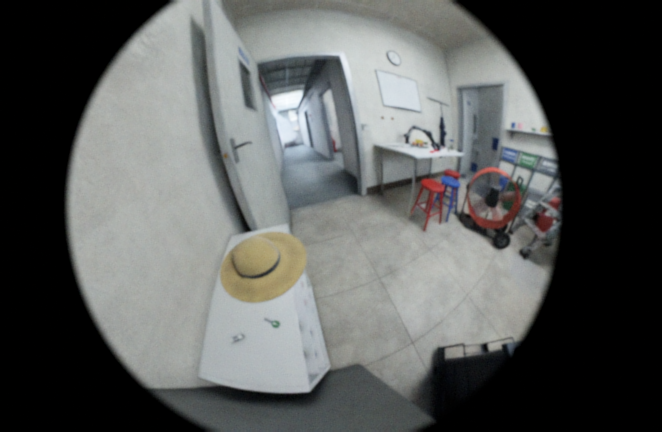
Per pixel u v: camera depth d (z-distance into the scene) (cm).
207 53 22.8
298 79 345.8
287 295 35.3
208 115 50.3
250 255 40.3
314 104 394.5
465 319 30.8
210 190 54.3
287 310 30.8
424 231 114.8
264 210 89.9
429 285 67.5
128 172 11.3
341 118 240.2
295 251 50.5
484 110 120.8
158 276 15.9
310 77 262.0
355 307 75.4
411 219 136.6
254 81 87.2
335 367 39.5
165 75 14.1
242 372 12.9
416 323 48.6
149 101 12.6
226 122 47.6
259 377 12.5
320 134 449.0
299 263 45.3
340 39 85.2
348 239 135.5
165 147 24.0
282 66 226.3
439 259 81.6
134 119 9.9
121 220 9.3
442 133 163.1
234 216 76.0
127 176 11.1
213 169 58.7
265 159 112.2
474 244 71.2
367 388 9.7
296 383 12.0
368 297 79.6
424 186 108.0
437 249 90.9
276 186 138.6
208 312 27.7
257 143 94.2
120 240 8.3
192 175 40.7
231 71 43.2
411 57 94.4
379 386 8.9
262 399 8.5
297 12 54.3
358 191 210.9
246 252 40.8
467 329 25.1
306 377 13.3
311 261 120.5
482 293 35.1
